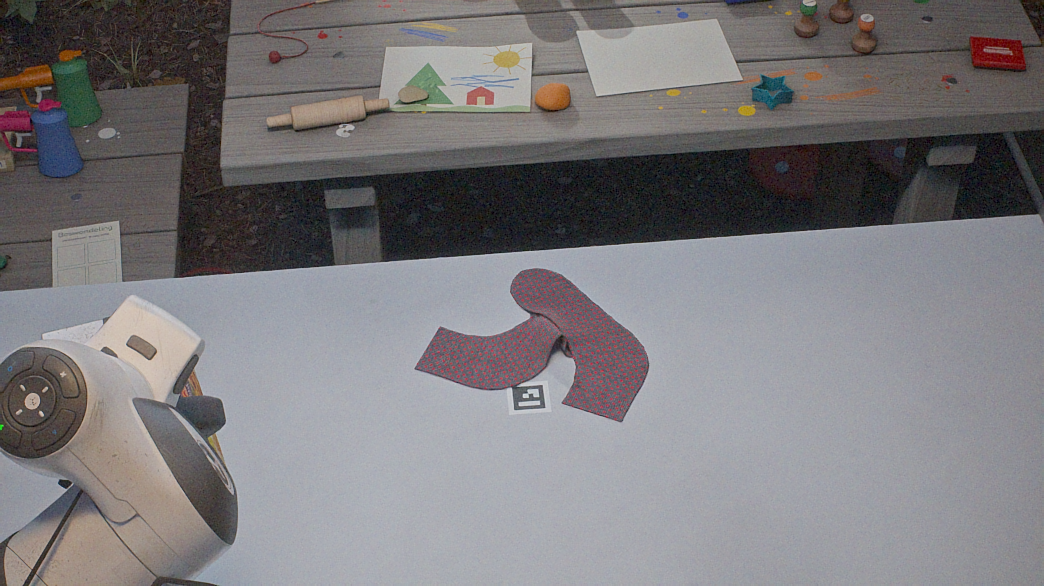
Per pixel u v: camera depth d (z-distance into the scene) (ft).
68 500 3.486
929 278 6.721
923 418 6.209
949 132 7.861
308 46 8.189
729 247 6.857
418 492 5.999
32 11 11.376
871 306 6.616
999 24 8.281
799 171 10.996
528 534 5.865
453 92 7.910
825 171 10.129
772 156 11.107
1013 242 6.863
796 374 6.371
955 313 6.584
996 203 10.966
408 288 6.713
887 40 8.185
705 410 6.252
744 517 5.904
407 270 6.784
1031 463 6.049
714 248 6.854
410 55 8.114
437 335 6.522
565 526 5.888
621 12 8.354
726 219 10.869
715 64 8.044
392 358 6.451
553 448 6.134
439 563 5.782
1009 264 6.773
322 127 7.756
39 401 3.363
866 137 7.836
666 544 5.827
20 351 3.419
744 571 5.742
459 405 6.283
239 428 6.213
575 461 6.091
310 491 6.006
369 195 7.870
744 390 6.318
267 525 5.900
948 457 6.076
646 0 8.424
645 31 8.231
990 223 6.944
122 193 8.798
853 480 6.011
